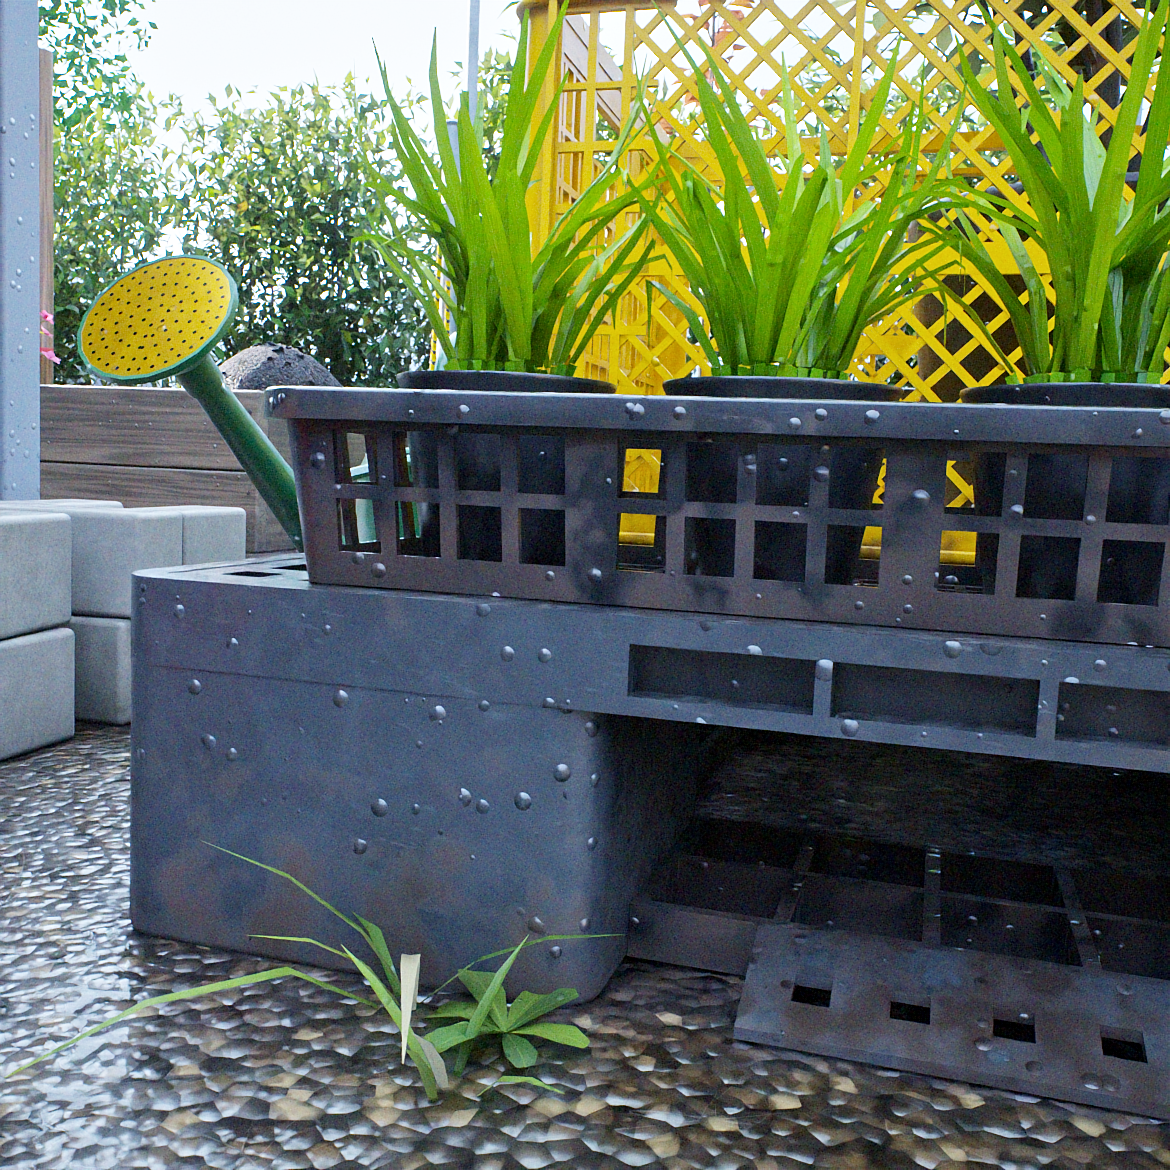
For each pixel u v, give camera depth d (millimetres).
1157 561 385
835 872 519
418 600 388
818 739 811
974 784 707
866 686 359
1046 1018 367
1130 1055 375
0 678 653
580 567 395
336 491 415
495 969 391
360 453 2526
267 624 406
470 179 416
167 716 421
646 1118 324
